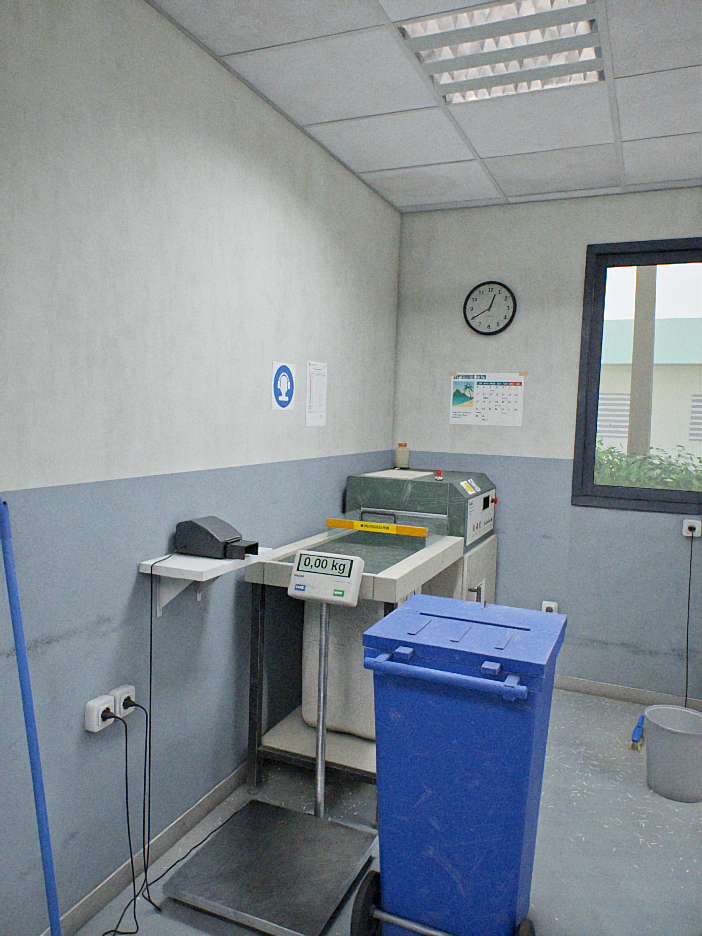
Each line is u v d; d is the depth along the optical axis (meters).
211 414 2.520
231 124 2.526
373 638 1.922
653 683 3.793
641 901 2.269
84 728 2.040
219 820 2.620
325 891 2.138
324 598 2.441
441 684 1.873
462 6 2.063
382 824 1.994
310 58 2.390
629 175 3.430
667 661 3.759
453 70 2.436
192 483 2.440
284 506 3.068
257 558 2.406
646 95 2.591
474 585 3.515
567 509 3.912
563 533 3.928
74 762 2.013
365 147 3.165
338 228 3.397
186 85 2.284
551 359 3.896
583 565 3.897
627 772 3.080
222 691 2.703
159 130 2.177
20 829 1.854
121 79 2.018
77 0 1.859
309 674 2.935
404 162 3.337
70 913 2.030
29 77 1.735
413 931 1.992
